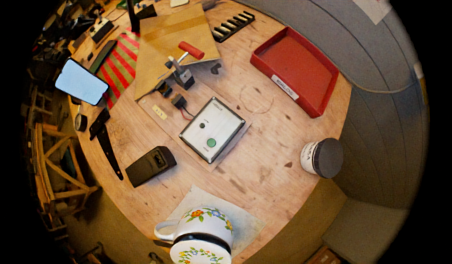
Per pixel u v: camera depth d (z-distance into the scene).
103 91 0.237
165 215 0.208
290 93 0.246
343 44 0.210
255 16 0.310
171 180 0.223
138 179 0.181
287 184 0.225
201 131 0.199
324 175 0.165
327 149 0.173
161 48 0.273
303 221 0.877
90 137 0.219
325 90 0.262
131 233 0.801
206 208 0.184
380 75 0.151
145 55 0.269
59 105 0.965
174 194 0.218
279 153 0.236
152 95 0.241
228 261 0.098
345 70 0.269
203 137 0.197
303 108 0.248
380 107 0.207
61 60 0.146
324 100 0.244
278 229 0.205
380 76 0.153
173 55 0.267
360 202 0.658
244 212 0.214
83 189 0.591
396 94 0.113
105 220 0.793
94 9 0.281
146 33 0.283
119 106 0.248
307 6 0.200
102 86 0.227
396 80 0.093
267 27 0.301
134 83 0.259
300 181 0.226
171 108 0.236
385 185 0.272
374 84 0.192
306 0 0.184
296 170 0.230
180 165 0.229
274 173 0.229
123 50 0.280
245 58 0.274
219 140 0.197
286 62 0.272
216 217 0.163
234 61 0.271
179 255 0.098
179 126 0.230
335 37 0.216
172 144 0.236
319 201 0.914
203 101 0.240
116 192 0.210
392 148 0.193
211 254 0.101
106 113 0.241
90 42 0.308
